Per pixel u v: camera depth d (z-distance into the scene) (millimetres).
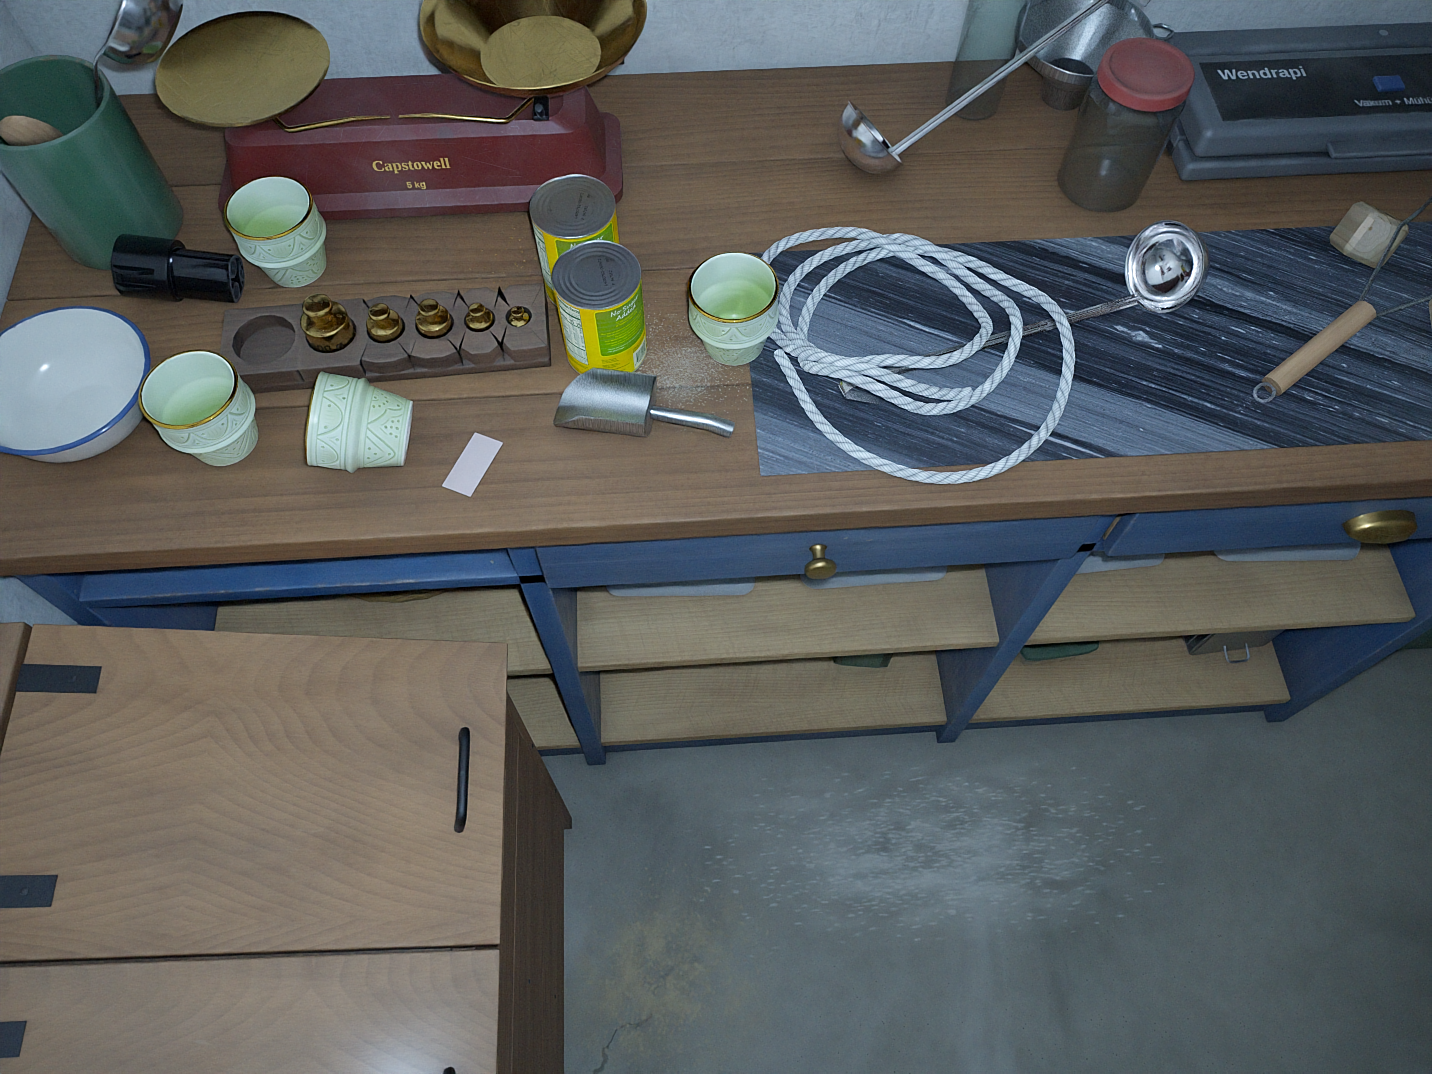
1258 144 1035
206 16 1072
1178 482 919
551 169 1023
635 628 1351
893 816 1660
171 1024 793
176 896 832
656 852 1633
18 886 806
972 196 1073
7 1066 755
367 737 928
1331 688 1587
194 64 960
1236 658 1689
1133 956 1568
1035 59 1054
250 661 931
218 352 978
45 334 934
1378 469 927
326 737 918
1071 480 920
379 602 1366
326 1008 824
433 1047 832
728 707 1647
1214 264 1032
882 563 1052
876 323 996
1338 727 1731
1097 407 954
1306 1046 1513
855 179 1083
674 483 916
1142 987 1548
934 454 930
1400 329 996
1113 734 1723
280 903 850
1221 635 1617
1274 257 1037
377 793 908
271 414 947
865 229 1023
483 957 871
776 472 920
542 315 962
